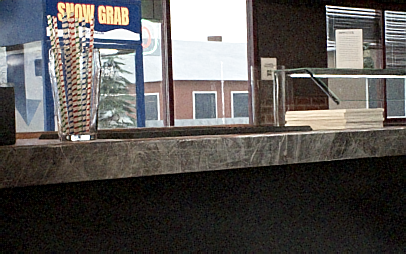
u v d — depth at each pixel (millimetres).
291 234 1663
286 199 1655
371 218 1823
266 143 1442
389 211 1863
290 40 8332
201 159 1348
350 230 1778
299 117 1892
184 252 1488
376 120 1865
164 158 1299
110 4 5891
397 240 1880
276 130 1712
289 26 8324
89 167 1211
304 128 1767
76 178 1197
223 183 1549
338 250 1753
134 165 1262
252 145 1421
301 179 1684
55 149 1176
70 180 1191
